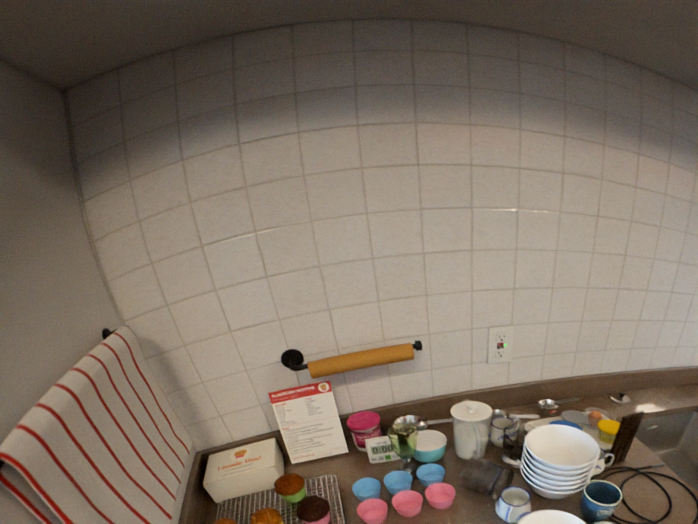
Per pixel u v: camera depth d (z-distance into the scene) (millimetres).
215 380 725
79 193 258
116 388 427
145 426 508
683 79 260
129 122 184
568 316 879
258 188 437
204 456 847
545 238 684
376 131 405
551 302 833
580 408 1063
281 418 828
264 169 408
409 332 800
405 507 793
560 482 700
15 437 224
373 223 571
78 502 315
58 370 347
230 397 773
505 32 202
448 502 771
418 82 318
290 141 375
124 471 429
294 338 720
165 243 448
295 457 892
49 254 258
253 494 837
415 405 955
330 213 528
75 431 324
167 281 511
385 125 397
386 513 755
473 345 880
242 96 248
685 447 1228
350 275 649
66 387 310
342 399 889
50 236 241
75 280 350
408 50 237
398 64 269
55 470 282
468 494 816
